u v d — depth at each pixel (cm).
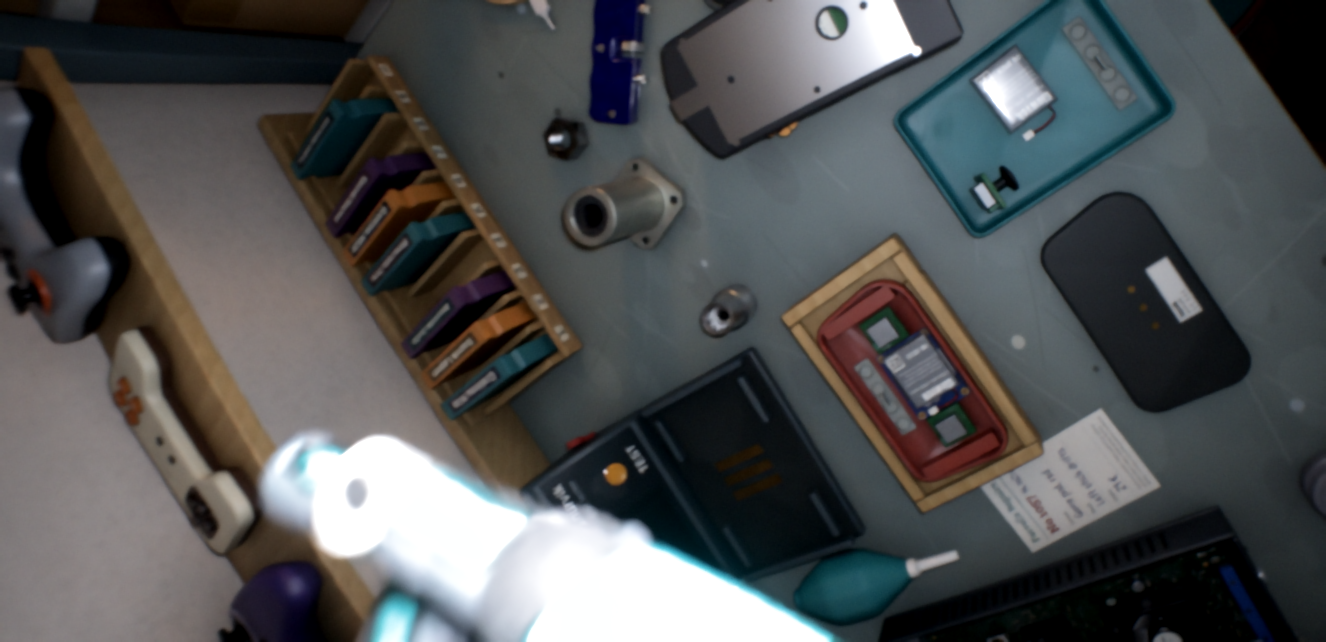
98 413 39.4
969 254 42.0
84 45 45.9
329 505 6.4
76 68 46.3
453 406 55.0
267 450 35.3
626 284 54.1
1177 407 38.4
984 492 45.7
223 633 35.0
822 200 45.3
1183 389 37.3
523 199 56.3
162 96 54.8
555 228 55.7
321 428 51.2
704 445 52.9
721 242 49.5
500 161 56.3
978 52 36.5
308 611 34.0
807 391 49.7
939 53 39.4
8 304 38.4
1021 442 41.3
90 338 41.2
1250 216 34.1
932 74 39.9
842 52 36.5
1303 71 91.9
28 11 45.4
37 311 37.1
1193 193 35.1
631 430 53.6
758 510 52.4
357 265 56.7
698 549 53.3
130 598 35.7
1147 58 34.3
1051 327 40.8
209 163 55.4
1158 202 36.1
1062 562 43.5
